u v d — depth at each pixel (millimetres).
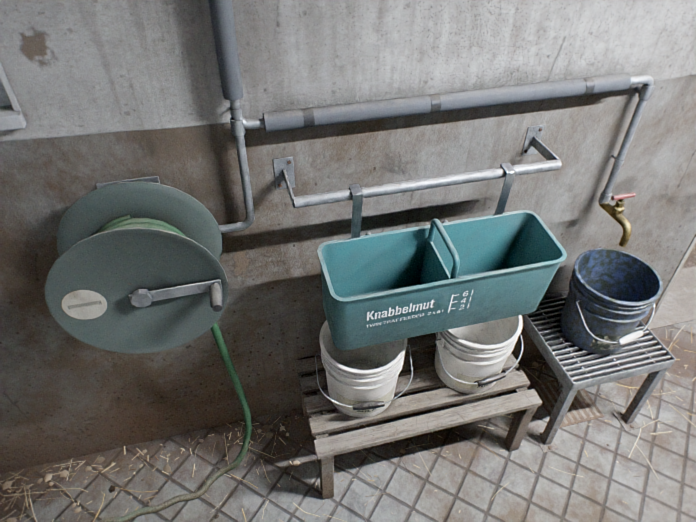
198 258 1170
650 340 1841
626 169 1662
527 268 1310
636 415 1964
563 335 1836
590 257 1772
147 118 1178
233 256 1485
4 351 1494
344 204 1468
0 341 1468
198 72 1142
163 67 1117
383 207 1510
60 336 1511
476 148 1460
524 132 1467
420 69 1269
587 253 1751
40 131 1137
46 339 1505
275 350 1788
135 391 1741
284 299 1645
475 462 1879
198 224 1303
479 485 1817
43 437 1771
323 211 1465
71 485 1807
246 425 1741
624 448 1923
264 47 1144
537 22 1269
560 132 1500
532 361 2213
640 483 1826
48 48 1040
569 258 1875
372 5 1145
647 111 1532
